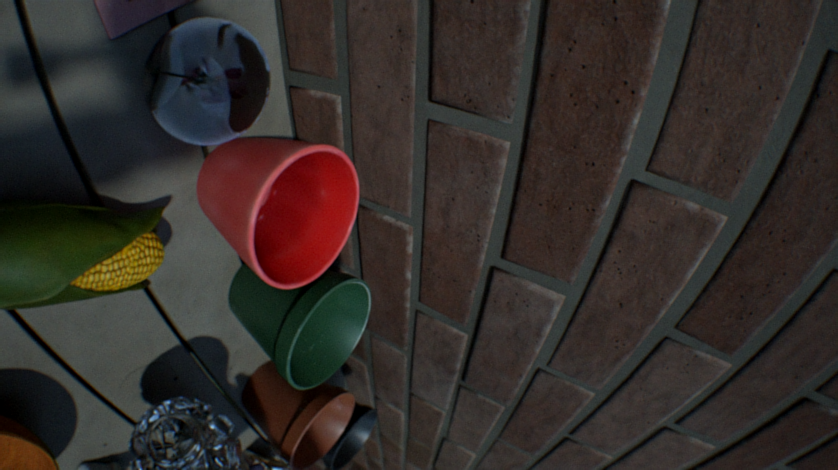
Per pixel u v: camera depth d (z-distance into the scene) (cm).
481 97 22.6
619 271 23.3
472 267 31.8
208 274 30.3
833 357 14.8
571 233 24.2
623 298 24.2
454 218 29.9
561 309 28.6
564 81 19.0
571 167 21.7
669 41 14.7
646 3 14.2
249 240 20.9
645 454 31.4
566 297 27.6
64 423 20.0
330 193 29.8
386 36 24.1
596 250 23.9
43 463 15.7
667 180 18.5
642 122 17.8
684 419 26.0
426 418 57.1
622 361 27.3
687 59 14.5
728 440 24.1
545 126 21.2
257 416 37.6
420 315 40.4
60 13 13.3
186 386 31.6
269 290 30.4
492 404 42.7
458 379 44.3
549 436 39.9
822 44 9.7
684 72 15.0
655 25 14.5
